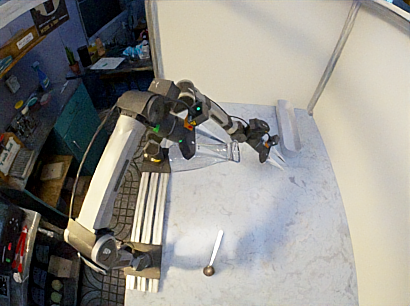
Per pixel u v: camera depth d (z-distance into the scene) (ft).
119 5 13.098
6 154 2.451
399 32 1.267
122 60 5.066
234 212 2.572
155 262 2.043
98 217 0.915
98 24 10.727
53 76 4.630
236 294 1.924
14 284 1.506
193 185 2.799
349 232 2.315
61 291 2.942
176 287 1.967
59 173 3.846
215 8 2.312
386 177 1.748
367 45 1.898
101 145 5.727
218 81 3.450
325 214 2.517
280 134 3.290
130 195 5.245
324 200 2.654
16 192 2.646
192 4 2.265
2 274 1.408
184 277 2.049
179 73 3.318
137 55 5.255
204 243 2.317
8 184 2.430
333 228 2.378
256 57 2.979
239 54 2.957
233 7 2.282
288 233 2.380
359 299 1.657
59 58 4.730
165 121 1.337
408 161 1.408
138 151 6.136
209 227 2.445
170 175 2.883
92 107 5.002
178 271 2.091
